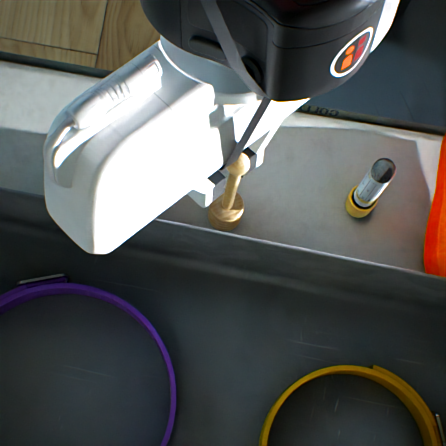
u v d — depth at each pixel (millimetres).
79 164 441
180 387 619
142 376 619
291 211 651
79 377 617
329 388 624
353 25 390
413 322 636
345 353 629
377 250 648
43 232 634
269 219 649
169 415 615
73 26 1526
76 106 423
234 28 402
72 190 454
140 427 613
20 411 611
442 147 647
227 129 492
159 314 628
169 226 586
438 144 666
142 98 446
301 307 634
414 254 649
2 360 617
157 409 615
